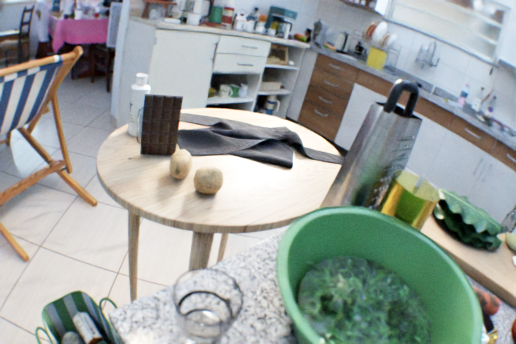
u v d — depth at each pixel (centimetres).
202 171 46.2
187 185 49.5
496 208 176.0
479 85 210.0
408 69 256.5
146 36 164.1
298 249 30.0
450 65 225.5
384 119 37.3
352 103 249.9
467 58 211.7
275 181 57.8
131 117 57.4
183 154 48.5
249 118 84.6
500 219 174.2
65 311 72.7
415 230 34.6
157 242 134.2
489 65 198.1
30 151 162.3
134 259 78.5
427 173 216.4
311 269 31.8
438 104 194.6
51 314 67.8
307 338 18.6
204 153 60.0
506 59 164.5
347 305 26.4
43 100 118.0
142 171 49.5
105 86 299.4
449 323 25.2
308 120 286.4
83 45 441.2
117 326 23.2
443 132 198.8
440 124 199.3
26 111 112.0
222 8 211.1
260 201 50.8
